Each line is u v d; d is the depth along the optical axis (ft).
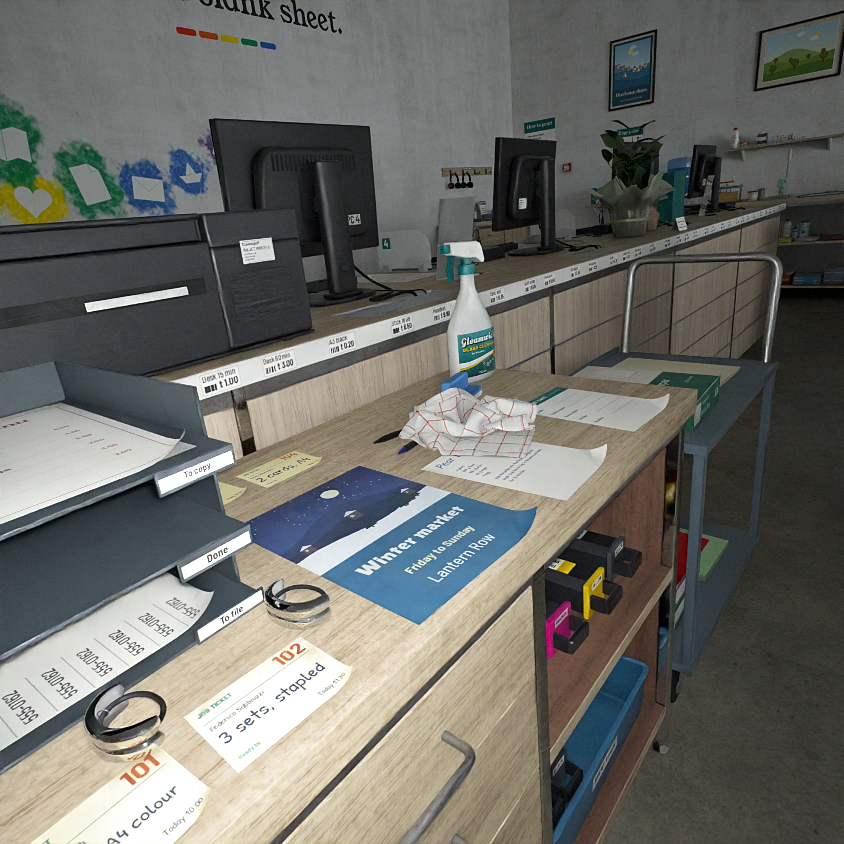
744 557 5.475
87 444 1.746
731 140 19.759
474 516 2.203
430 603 1.743
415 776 1.734
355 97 18.037
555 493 2.316
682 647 4.286
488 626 1.947
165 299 2.724
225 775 1.267
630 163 7.932
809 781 3.899
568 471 2.488
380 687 1.468
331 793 1.464
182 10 13.776
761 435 5.444
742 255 5.217
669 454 3.436
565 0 21.955
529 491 2.353
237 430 3.093
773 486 7.573
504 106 24.038
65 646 1.700
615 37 21.305
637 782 3.986
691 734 4.292
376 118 18.810
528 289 5.068
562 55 22.602
